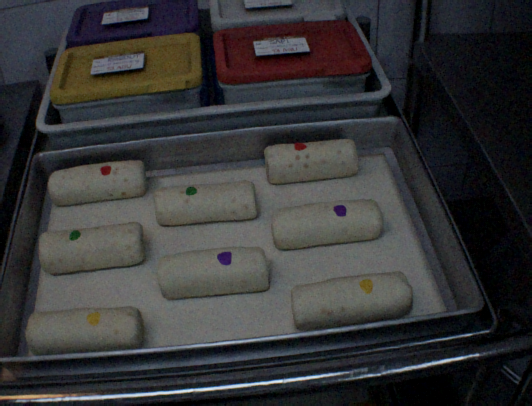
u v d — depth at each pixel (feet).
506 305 1.661
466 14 3.195
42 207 2.174
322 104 2.298
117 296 1.866
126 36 2.509
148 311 1.821
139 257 1.911
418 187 2.094
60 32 3.019
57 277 1.928
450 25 3.233
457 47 3.003
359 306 1.686
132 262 1.915
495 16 3.214
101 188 2.124
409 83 3.232
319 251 1.971
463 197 4.092
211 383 1.352
